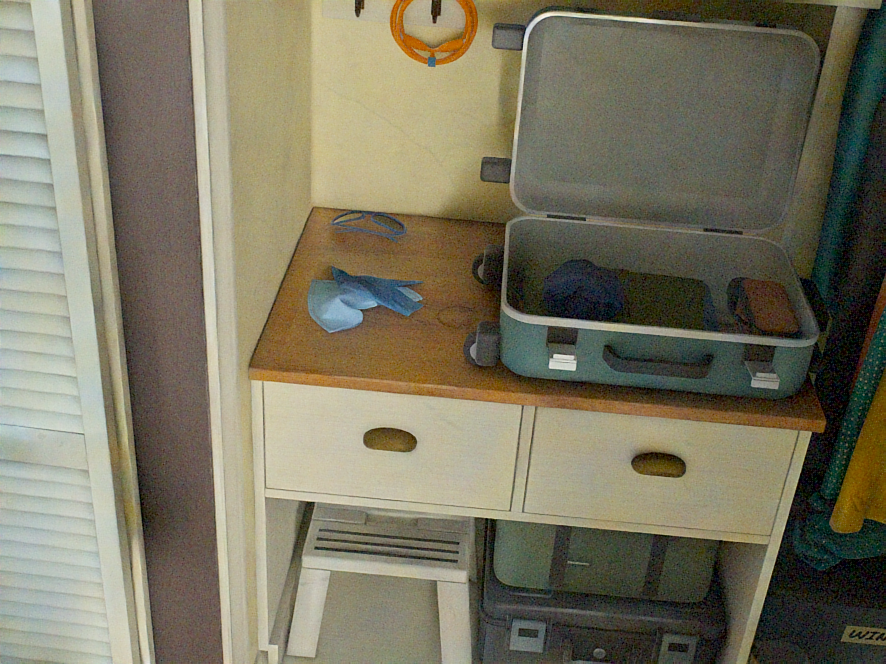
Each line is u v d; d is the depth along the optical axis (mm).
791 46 1978
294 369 1810
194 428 1594
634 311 1901
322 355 1850
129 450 1576
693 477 1874
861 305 2032
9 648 1721
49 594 1656
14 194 1320
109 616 1649
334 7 2096
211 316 1503
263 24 1701
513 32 1948
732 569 2175
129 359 1541
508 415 1836
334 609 2342
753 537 1932
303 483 1937
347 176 2287
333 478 1927
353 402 1844
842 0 1703
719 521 1917
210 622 1786
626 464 1869
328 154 2265
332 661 2225
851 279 2014
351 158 2266
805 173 2016
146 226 1436
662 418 1818
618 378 1795
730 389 1792
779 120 2036
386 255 2159
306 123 2169
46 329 1410
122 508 1568
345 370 1817
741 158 2074
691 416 1793
